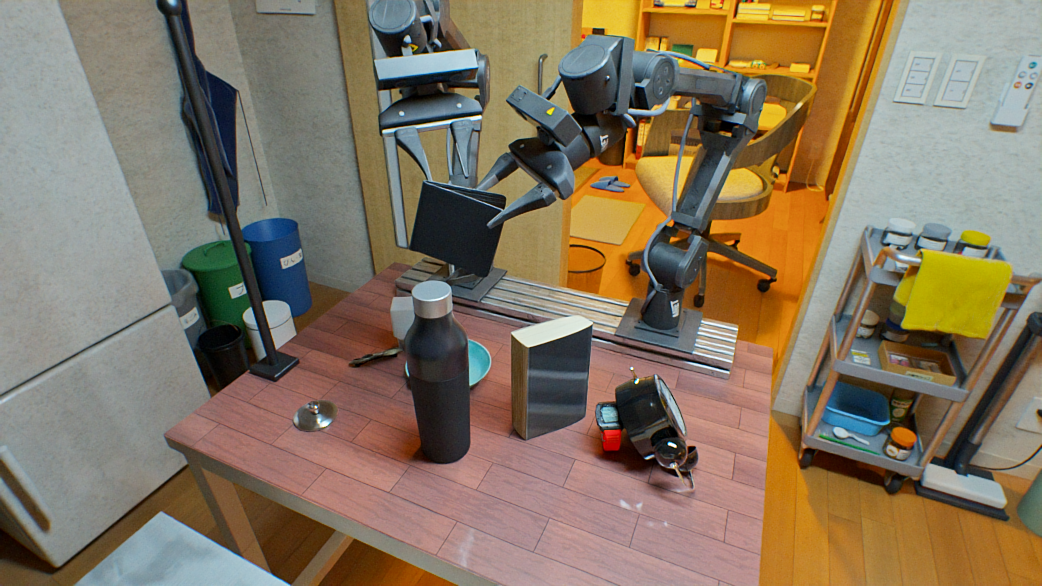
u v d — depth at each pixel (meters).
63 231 1.221
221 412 0.856
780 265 2.902
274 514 1.577
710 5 3.560
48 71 1.124
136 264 1.394
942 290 1.194
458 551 0.653
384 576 1.419
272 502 1.614
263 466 0.763
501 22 1.653
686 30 3.856
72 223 1.235
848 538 1.508
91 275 1.299
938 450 1.759
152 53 1.906
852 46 3.491
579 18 1.667
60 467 1.329
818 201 3.702
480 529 0.679
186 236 2.193
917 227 1.478
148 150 1.974
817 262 1.633
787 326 2.409
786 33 3.607
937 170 1.395
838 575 1.415
